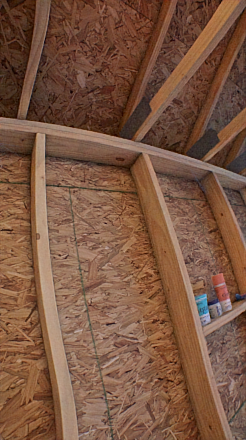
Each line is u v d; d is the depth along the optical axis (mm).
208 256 1144
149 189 1006
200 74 1193
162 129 1369
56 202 846
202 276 1044
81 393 531
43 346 561
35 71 611
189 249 1092
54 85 936
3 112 908
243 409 754
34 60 573
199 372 648
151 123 987
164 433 571
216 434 561
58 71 897
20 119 784
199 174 1396
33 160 791
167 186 1263
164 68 1090
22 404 453
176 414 619
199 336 689
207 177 1426
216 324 757
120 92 1100
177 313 797
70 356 582
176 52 1043
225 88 1334
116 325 713
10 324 548
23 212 754
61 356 462
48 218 795
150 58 947
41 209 647
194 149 1454
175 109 1306
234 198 1697
